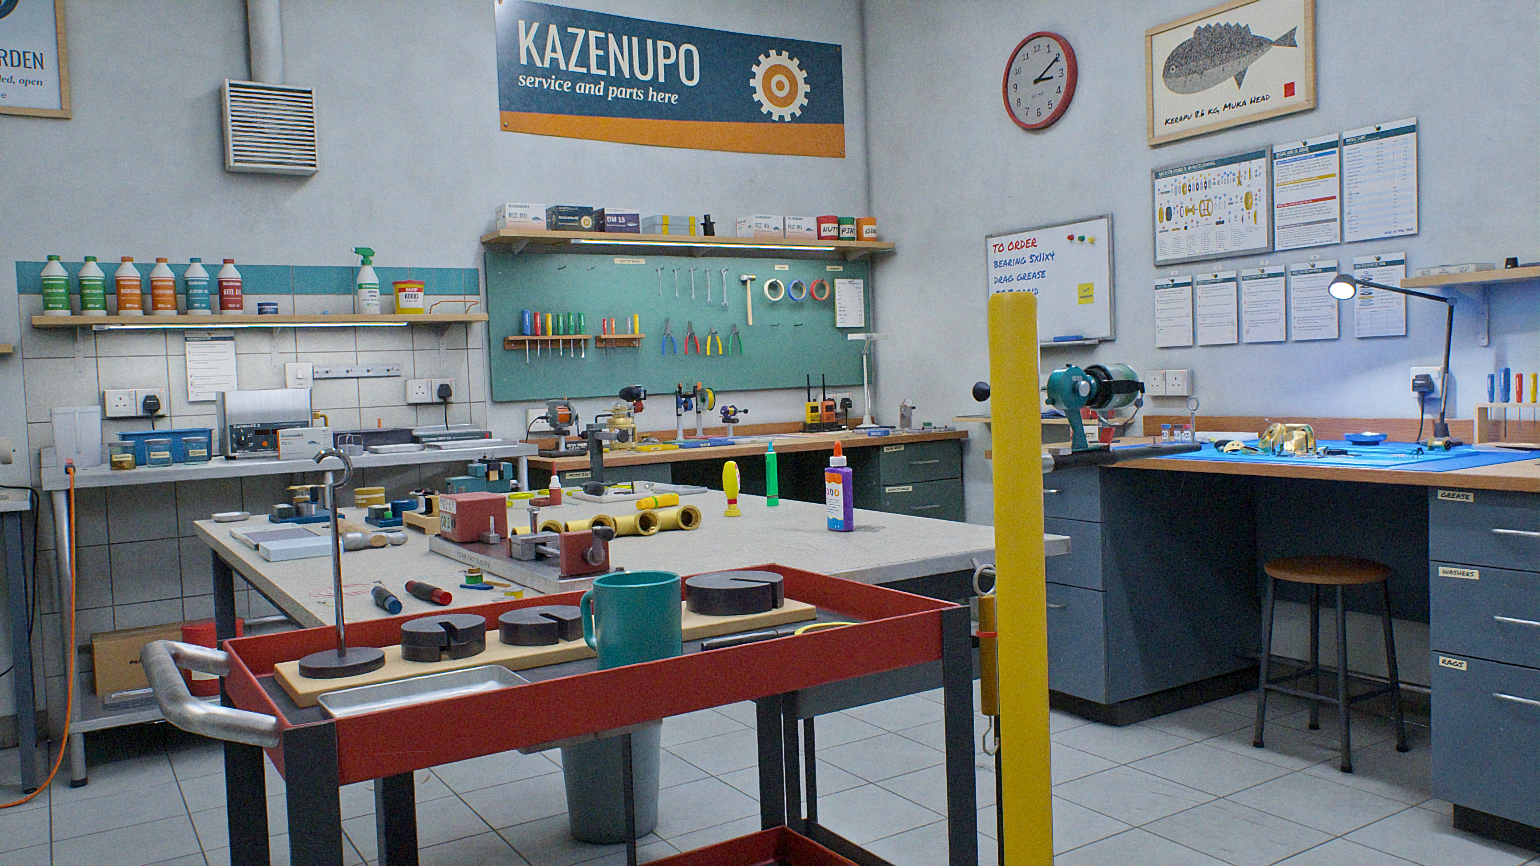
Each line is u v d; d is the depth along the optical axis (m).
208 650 1.058
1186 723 3.391
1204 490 3.542
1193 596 3.525
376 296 4.040
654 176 4.737
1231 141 3.701
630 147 4.677
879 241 5.264
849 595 1.297
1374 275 3.320
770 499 2.320
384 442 3.873
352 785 3.137
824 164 5.178
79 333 3.680
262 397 3.666
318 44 4.043
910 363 5.128
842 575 1.536
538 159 4.474
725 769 3.149
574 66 4.540
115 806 3.047
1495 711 2.424
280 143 3.926
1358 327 3.370
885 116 5.175
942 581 1.673
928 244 4.978
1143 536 3.401
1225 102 3.696
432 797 3.022
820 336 5.152
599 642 1.038
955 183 4.811
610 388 4.622
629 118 4.665
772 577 1.307
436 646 1.095
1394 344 3.295
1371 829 2.590
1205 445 3.442
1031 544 1.402
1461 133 3.108
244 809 1.123
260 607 3.980
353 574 1.664
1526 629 2.364
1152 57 3.923
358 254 4.032
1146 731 3.332
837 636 1.059
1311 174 3.465
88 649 3.712
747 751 3.293
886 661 1.089
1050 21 4.318
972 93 4.694
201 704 0.825
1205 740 3.235
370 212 4.147
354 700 0.987
